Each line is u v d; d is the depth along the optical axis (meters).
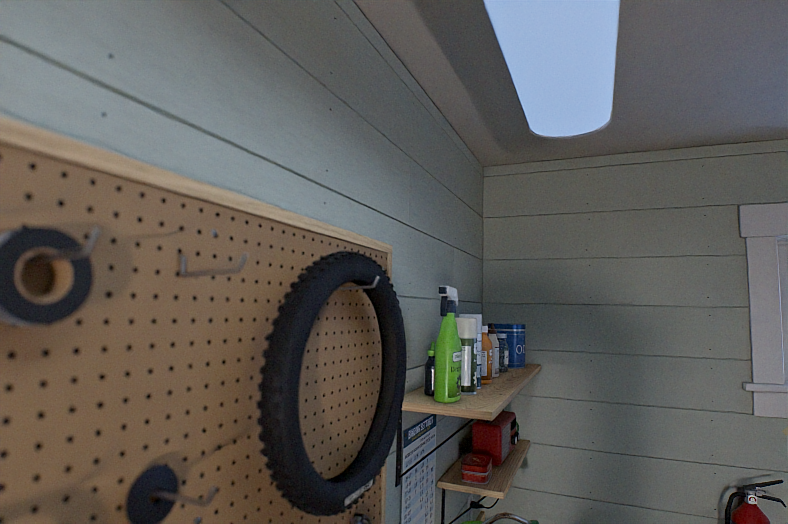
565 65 0.663
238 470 0.560
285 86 0.704
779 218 1.501
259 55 0.648
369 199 0.963
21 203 0.347
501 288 1.886
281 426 0.545
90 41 0.422
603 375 1.694
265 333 0.615
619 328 1.690
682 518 1.537
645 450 1.609
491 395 1.112
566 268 1.791
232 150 0.597
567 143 1.673
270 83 0.670
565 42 0.605
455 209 1.562
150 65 0.483
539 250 1.841
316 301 0.607
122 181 0.428
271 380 0.548
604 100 0.796
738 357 1.526
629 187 1.729
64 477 0.371
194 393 0.502
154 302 0.458
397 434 1.062
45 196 0.364
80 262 0.359
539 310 1.815
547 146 1.711
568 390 1.738
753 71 1.119
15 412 0.339
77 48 0.410
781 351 1.463
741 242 1.559
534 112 0.847
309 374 0.707
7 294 0.309
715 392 1.542
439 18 0.967
